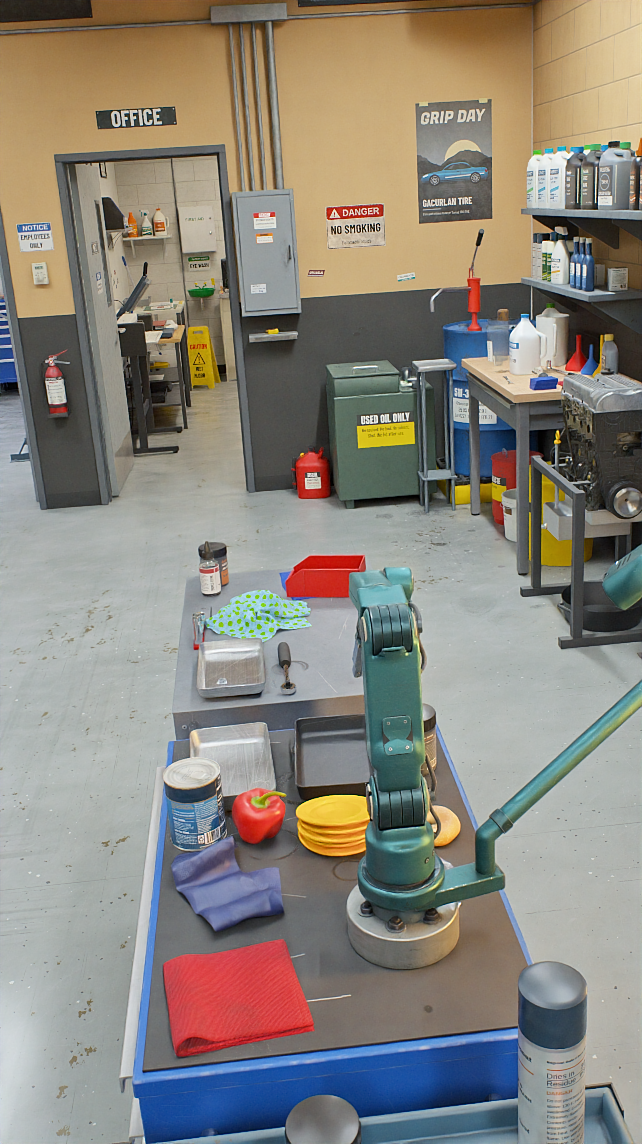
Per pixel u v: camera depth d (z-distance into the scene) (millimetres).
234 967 1354
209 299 11474
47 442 6686
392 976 1330
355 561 2711
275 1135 1106
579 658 4223
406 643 1251
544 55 5990
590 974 2545
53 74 6007
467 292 6623
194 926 1445
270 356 6640
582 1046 1004
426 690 4037
